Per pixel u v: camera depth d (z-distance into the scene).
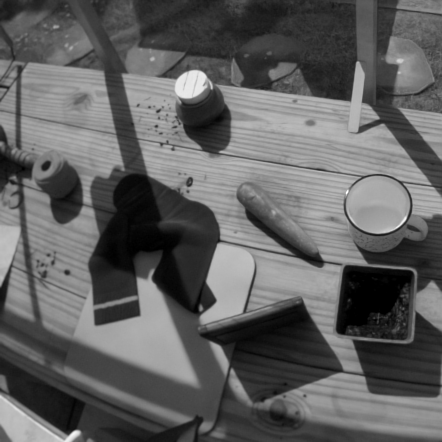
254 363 0.502
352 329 0.484
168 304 0.537
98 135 0.712
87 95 0.770
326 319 0.544
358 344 0.525
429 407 0.475
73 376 0.455
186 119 0.698
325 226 0.627
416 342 0.528
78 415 0.998
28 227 0.590
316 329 0.535
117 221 0.598
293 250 0.603
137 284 0.550
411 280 0.515
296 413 0.465
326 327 0.537
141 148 0.699
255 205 0.603
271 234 0.616
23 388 1.012
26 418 0.421
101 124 0.728
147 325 0.516
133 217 0.608
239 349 0.521
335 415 0.467
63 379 0.454
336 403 0.477
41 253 0.566
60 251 0.572
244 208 0.640
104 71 0.811
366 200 0.637
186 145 0.706
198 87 0.684
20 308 0.506
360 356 0.515
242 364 0.500
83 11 0.712
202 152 0.699
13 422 0.412
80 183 0.650
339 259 0.597
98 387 0.452
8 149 0.638
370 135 0.728
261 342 0.520
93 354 0.480
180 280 0.551
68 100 0.762
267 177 0.674
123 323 0.513
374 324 0.523
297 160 0.695
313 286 0.572
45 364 0.461
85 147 0.695
